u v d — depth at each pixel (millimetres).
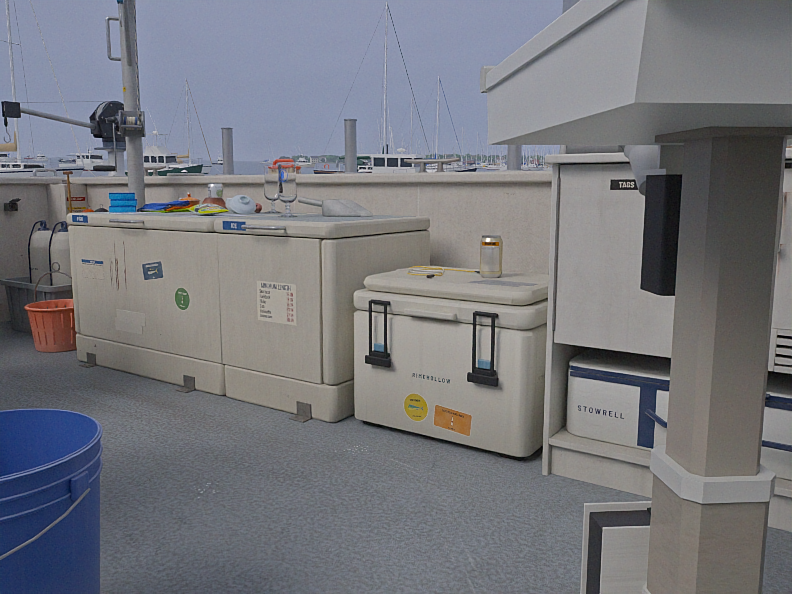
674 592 666
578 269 1634
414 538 1433
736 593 653
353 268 2136
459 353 1869
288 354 2193
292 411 2214
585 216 1609
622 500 1607
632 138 719
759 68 412
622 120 525
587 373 1703
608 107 454
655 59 406
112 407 2287
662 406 1609
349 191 2839
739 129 579
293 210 3026
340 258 2078
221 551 1382
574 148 1664
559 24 539
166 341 2538
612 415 1679
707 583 650
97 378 2634
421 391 1955
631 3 416
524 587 1258
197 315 2421
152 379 2620
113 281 2681
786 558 1357
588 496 1628
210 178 3258
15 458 1110
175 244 2442
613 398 1673
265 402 2280
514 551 1382
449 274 2091
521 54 653
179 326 2485
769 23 403
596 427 1706
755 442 641
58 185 3804
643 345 1569
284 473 1759
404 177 2643
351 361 2168
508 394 1800
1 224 3692
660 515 694
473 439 1877
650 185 869
